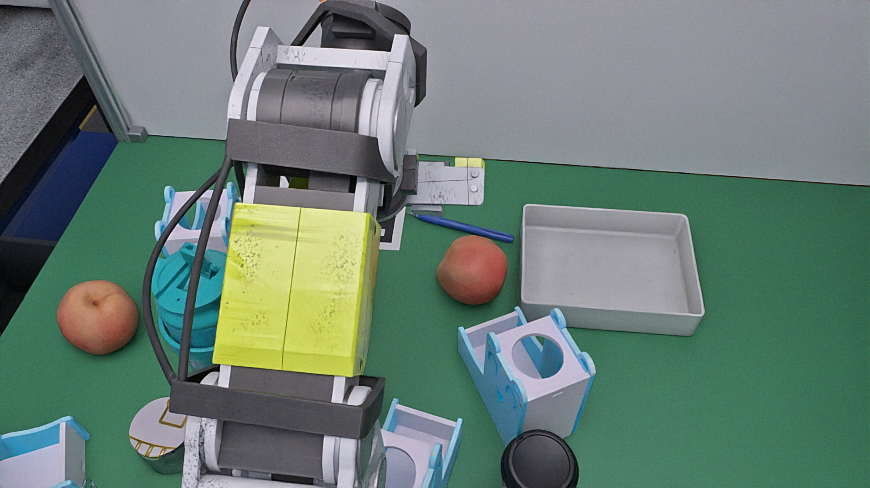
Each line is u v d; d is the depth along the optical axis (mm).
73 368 750
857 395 721
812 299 799
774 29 755
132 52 881
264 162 315
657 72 816
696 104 845
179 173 944
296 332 310
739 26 757
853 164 890
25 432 656
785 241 856
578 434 696
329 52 364
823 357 750
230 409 297
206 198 750
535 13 773
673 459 678
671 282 812
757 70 798
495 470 673
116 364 753
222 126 965
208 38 851
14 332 781
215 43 856
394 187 418
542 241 854
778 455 680
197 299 545
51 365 753
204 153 969
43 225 1633
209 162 957
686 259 808
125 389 733
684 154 910
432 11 786
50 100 1022
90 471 676
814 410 710
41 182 1944
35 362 755
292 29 827
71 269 838
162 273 562
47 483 658
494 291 757
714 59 793
